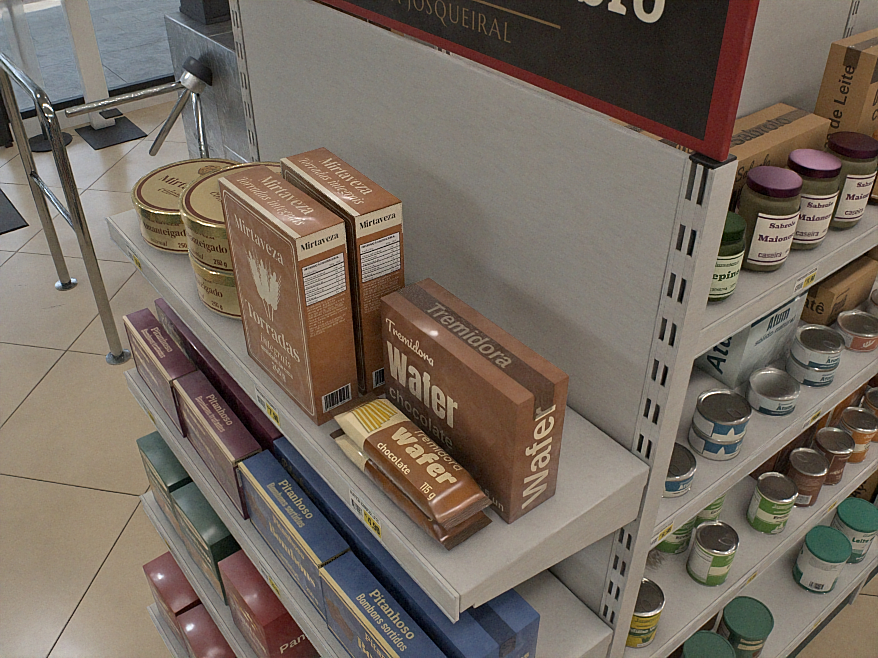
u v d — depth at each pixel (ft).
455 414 2.617
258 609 3.994
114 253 11.427
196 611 5.179
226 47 8.854
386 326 2.774
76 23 13.834
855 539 5.936
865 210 4.319
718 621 5.716
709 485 4.056
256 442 3.745
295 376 2.979
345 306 2.793
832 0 4.784
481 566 2.485
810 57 4.930
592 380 2.924
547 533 2.586
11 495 7.790
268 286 2.851
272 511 3.463
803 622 5.695
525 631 2.962
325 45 3.545
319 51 3.605
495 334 2.571
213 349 3.500
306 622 3.442
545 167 2.706
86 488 7.873
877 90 4.246
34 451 8.276
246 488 3.692
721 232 2.341
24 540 7.351
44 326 10.029
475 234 3.170
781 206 3.585
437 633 2.970
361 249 2.720
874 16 5.204
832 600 5.839
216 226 3.251
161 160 13.893
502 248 3.064
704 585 4.724
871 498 6.439
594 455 2.863
